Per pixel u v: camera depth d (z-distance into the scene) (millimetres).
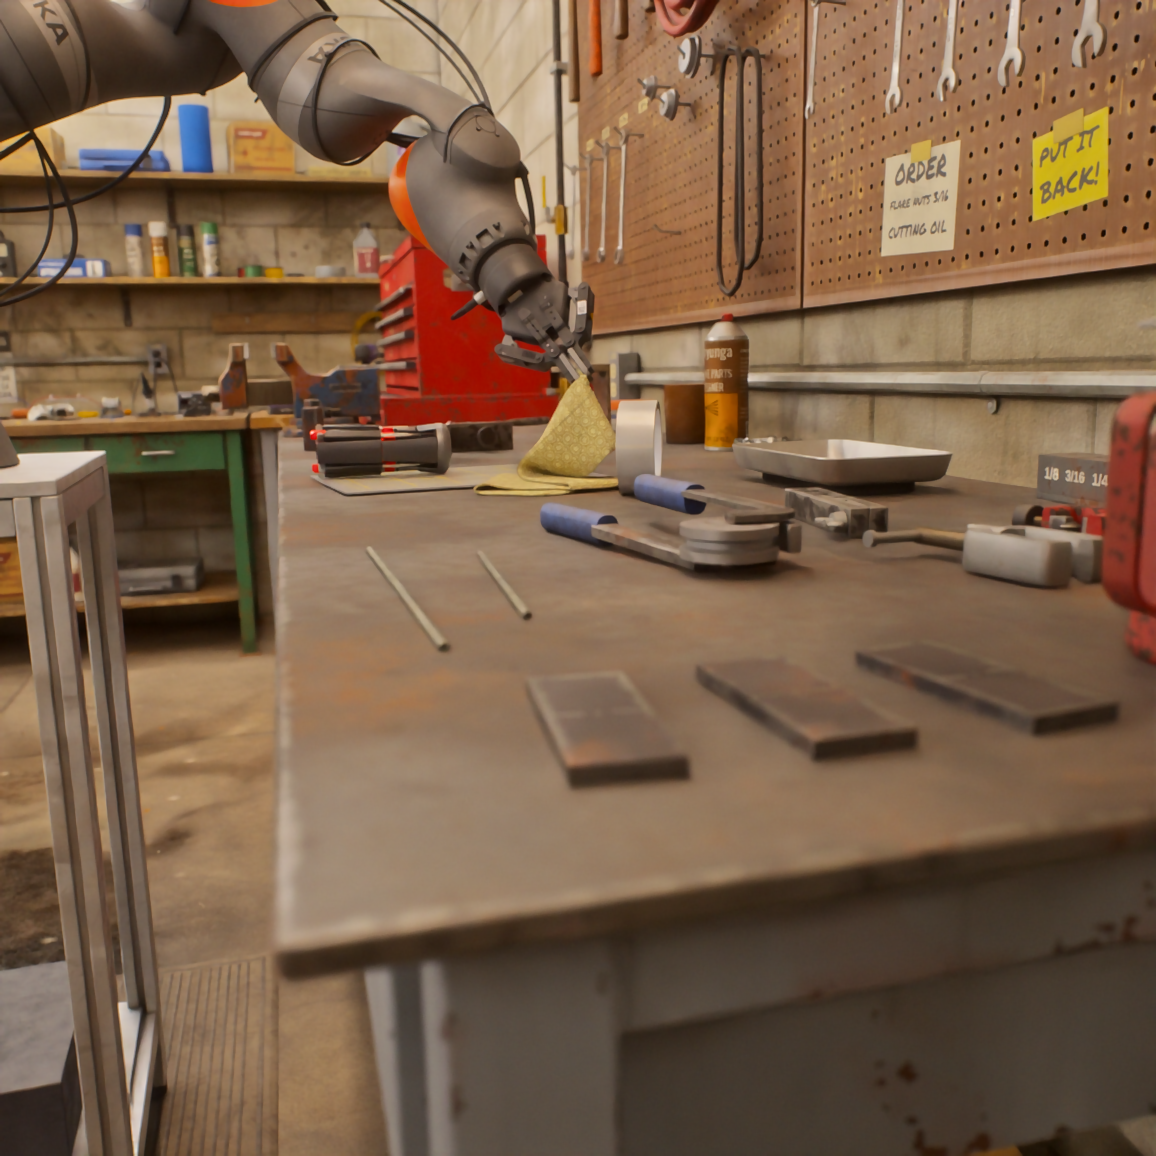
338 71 1244
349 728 398
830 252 1451
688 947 316
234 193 4489
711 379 1626
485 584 661
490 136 1222
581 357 1184
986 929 342
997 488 1093
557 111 2580
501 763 360
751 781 339
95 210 4369
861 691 430
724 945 319
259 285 4466
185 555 4678
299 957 250
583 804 324
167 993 1871
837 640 509
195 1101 1591
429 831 308
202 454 3974
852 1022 383
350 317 4665
